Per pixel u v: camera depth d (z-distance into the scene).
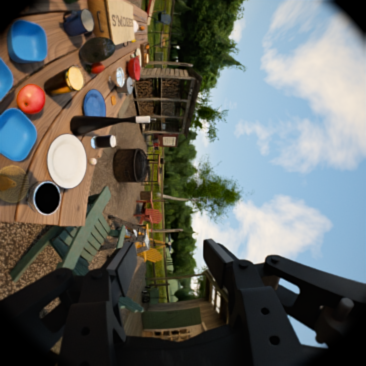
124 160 2.026
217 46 16.364
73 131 0.280
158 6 2.157
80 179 0.337
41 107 0.112
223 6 7.201
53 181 0.214
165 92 2.825
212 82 28.692
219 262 0.052
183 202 39.411
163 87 2.644
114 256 0.054
